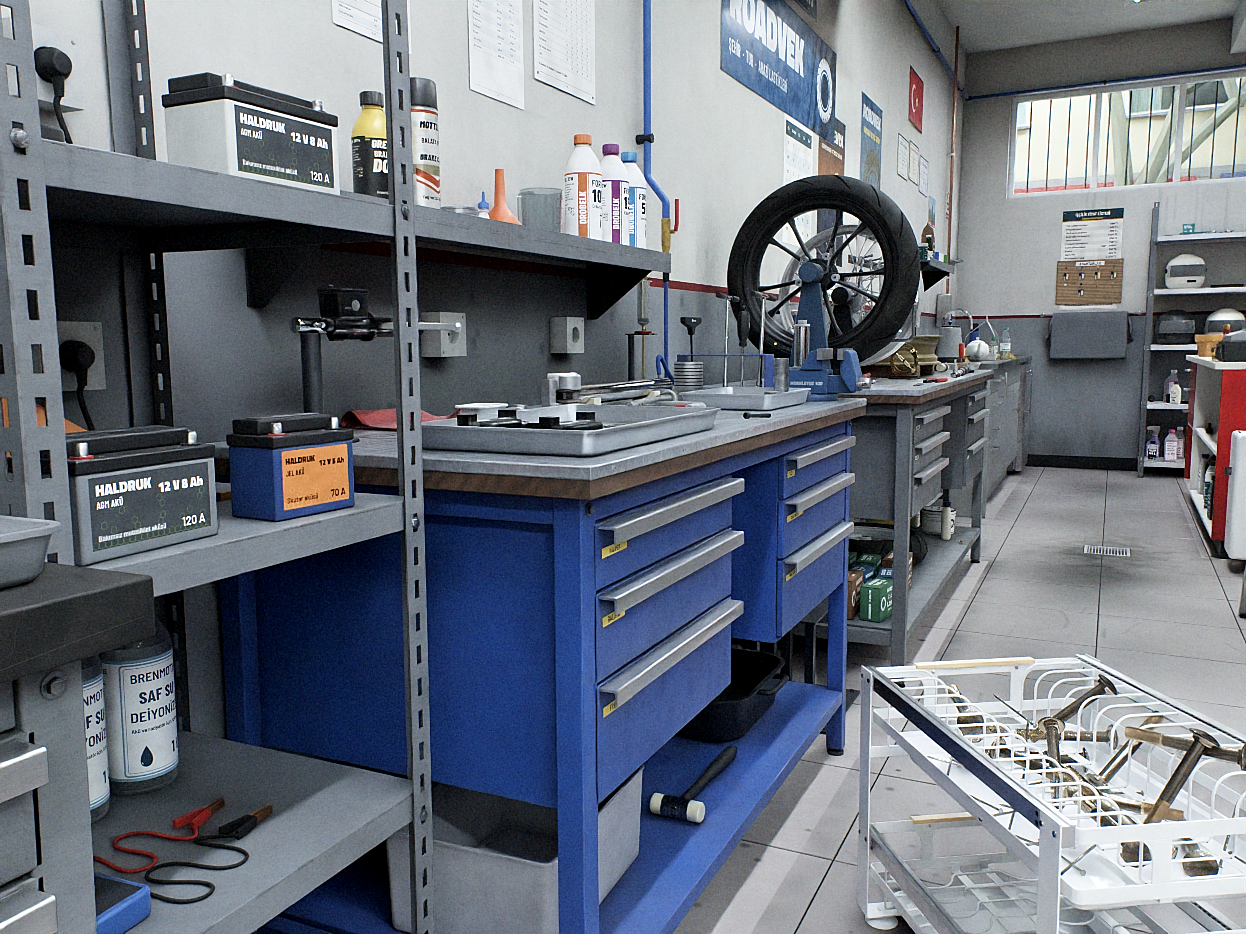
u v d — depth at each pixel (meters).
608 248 2.200
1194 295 7.676
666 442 1.455
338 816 1.179
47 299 0.785
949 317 7.460
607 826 1.587
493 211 1.975
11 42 0.753
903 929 1.818
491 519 1.321
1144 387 7.526
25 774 0.579
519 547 1.306
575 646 1.250
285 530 1.024
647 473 1.329
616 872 1.640
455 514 1.314
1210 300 7.636
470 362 2.097
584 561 1.240
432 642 1.385
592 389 2.178
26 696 0.605
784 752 2.165
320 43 1.671
